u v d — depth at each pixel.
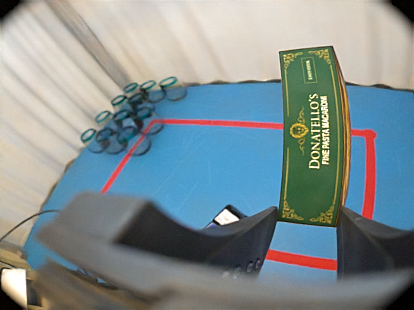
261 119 0.668
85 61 0.859
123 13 0.668
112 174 0.730
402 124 0.468
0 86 0.543
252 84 0.808
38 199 0.759
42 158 0.759
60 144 0.823
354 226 0.071
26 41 0.572
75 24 0.690
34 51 0.625
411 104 0.492
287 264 0.375
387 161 0.429
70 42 0.754
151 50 0.841
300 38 0.564
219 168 0.598
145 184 0.648
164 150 0.719
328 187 0.113
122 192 0.658
